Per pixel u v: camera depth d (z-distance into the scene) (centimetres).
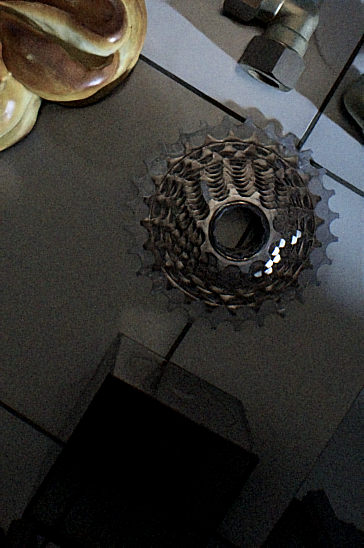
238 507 37.1
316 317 39.0
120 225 39.9
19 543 20.7
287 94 41.1
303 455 37.6
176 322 38.9
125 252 39.6
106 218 39.9
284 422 38.0
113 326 38.9
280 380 38.4
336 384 38.3
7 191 40.2
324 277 39.4
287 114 40.9
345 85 41.2
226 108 41.0
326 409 38.1
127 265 39.5
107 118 40.9
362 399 114.6
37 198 40.1
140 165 40.4
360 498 111.6
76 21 37.5
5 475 37.4
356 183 40.3
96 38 37.5
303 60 38.8
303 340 38.8
